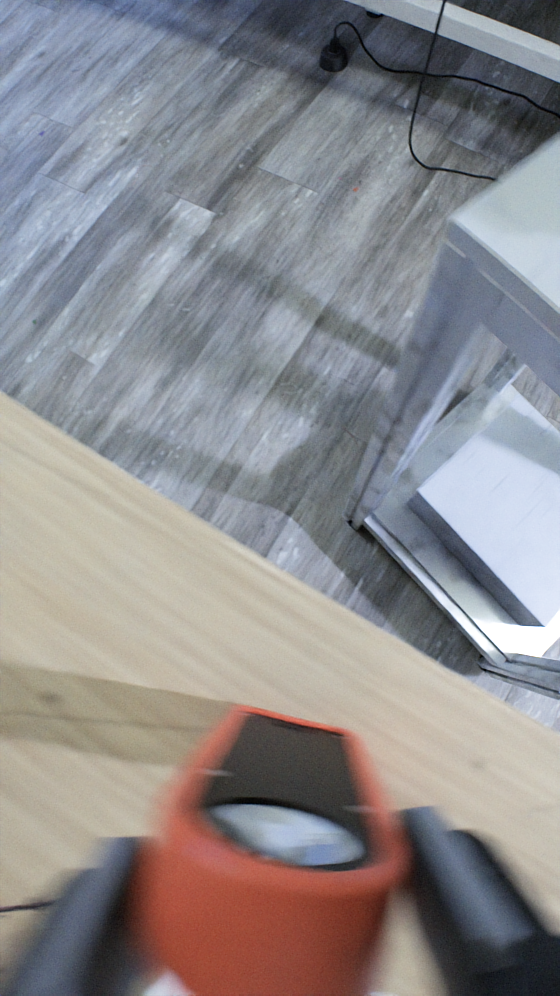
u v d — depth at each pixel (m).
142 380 1.143
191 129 1.310
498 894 0.068
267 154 1.276
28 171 1.308
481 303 0.270
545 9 1.370
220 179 1.263
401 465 0.631
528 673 0.732
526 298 0.240
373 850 0.080
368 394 1.111
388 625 1.003
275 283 1.183
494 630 0.848
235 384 1.130
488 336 0.334
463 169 1.241
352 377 1.121
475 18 0.925
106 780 0.169
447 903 0.063
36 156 1.319
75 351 1.169
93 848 0.164
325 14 1.398
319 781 0.112
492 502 0.796
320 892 0.063
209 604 0.181
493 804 0.162
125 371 1.150
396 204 1.222
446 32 0.956
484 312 0.273
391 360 1.127
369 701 0.172
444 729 0.168
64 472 0.195
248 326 1.161
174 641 0.179
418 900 0.079
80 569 0.186
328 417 1.103
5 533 0.190
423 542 0.887
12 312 1.204
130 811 0.166
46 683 0.177
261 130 1.297
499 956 0.055
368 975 0.065
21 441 0.199
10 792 0.169
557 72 0.912
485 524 0.788
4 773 0.171
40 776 0.170
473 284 0.264
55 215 1.265
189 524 0.188
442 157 1.252
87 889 0.071
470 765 0.165
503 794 0.162
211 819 0.079
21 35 1.443
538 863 0.156
